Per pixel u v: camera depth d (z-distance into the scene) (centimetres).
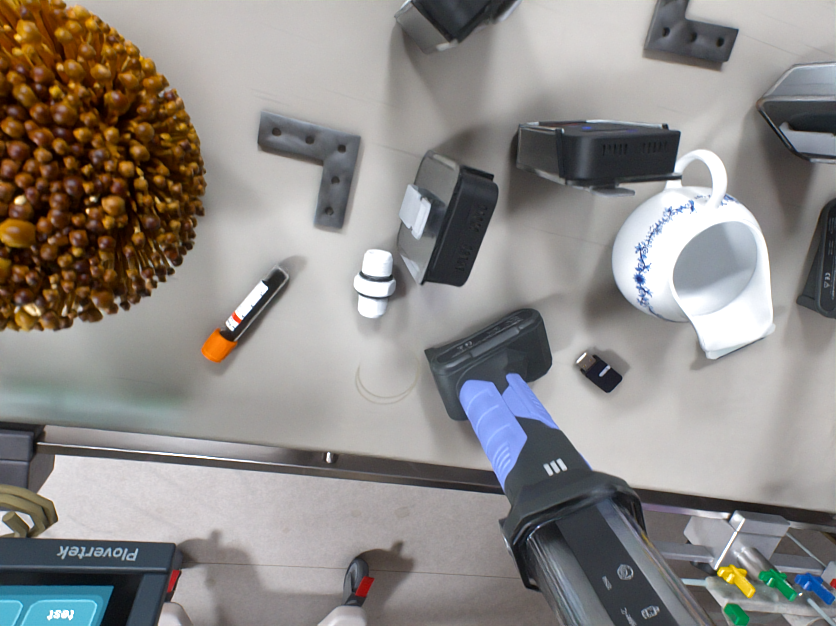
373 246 36.2
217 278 35.1
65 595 33.3
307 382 39.2
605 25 33.7
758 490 52.6
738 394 47.5
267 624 155.2
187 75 30.5
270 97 31.6
